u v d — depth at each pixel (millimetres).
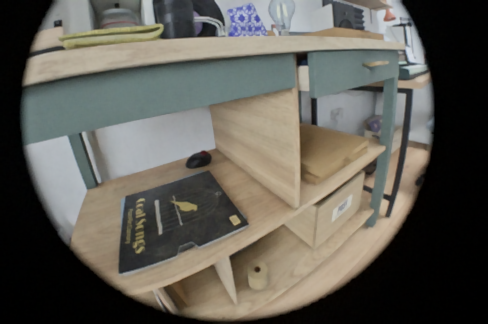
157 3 347
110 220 493
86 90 214
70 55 177
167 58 226
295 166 439
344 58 412
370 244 709
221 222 445
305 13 1171
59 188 677
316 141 747
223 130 796
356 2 1388
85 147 669
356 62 441
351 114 1618
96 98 220
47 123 196
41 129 193
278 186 516
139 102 246
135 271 326
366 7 1528
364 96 1697
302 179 592
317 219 622
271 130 491
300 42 327
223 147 839
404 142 728
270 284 556
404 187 1000
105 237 427
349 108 1585
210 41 249
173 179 694
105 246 397
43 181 640
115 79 228
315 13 1031
